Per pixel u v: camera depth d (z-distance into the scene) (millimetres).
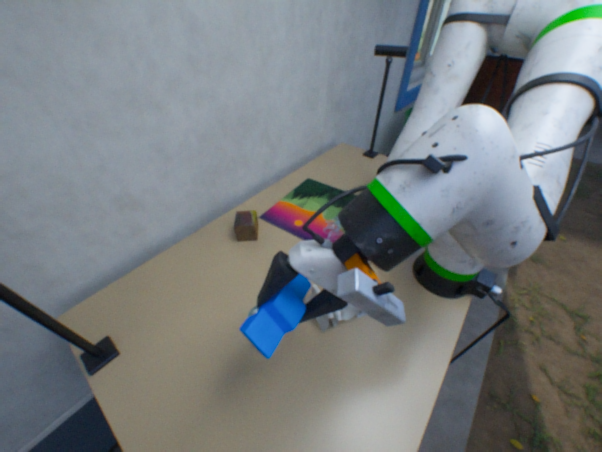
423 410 461
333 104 1189
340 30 996
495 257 309
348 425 445
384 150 2057
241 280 677
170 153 680
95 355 508
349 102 1295
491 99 3239
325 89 1090
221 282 672
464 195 236
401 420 450
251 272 697
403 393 482
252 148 908
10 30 383
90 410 838
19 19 385
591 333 1367
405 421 449
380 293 240
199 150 745
